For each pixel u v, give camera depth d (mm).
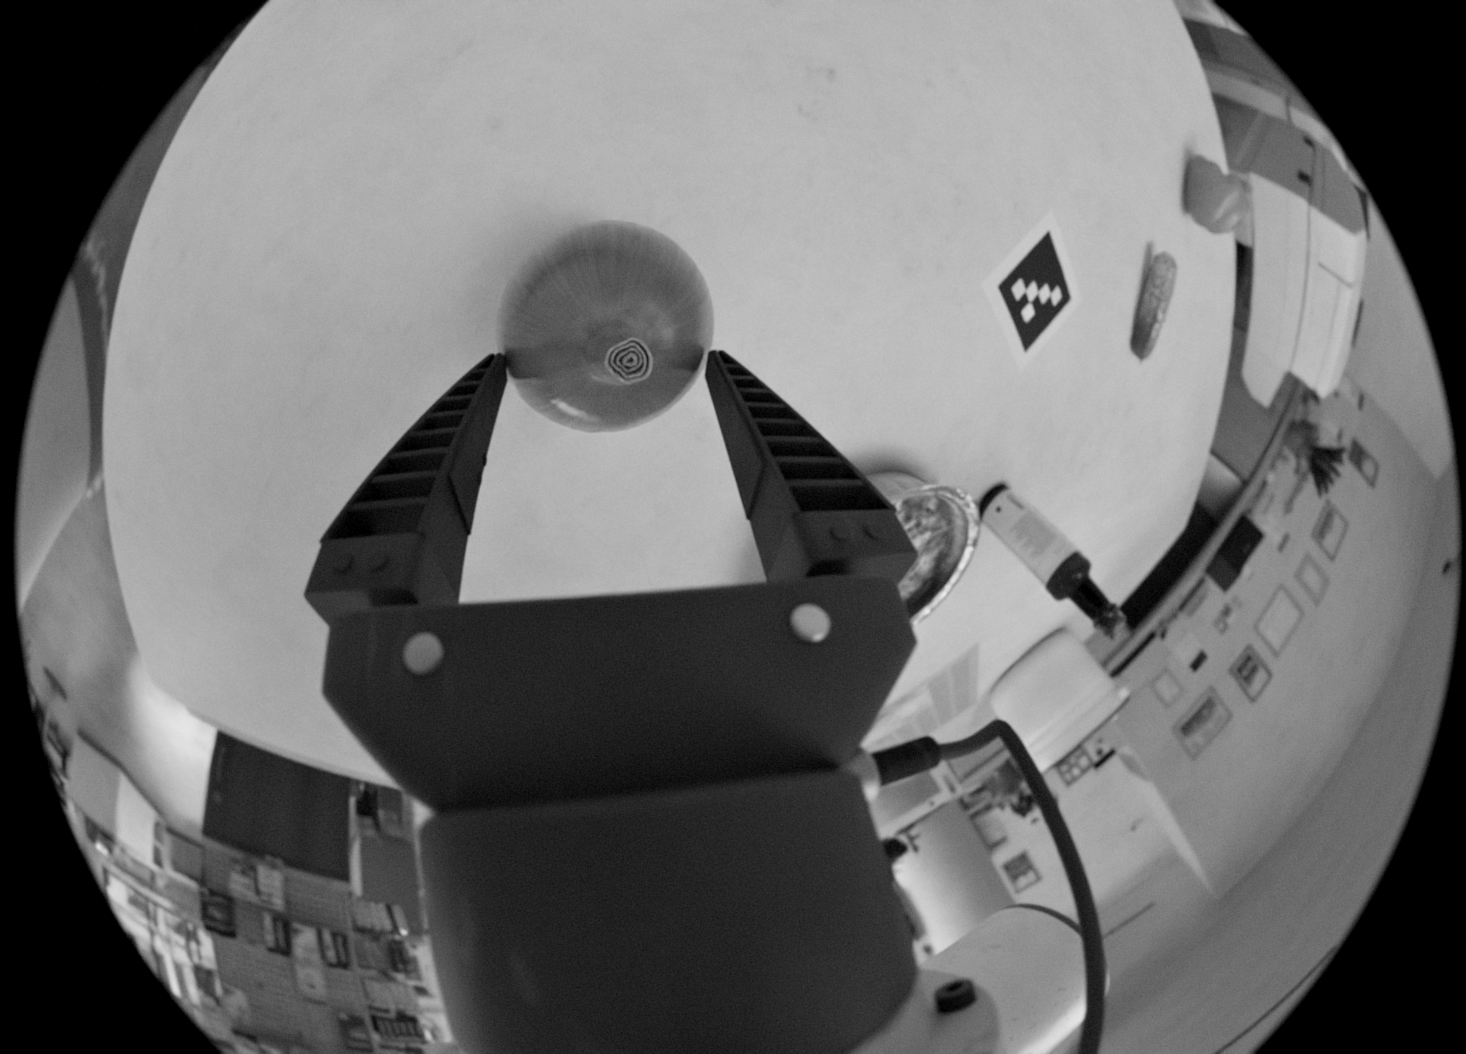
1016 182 177
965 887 2768
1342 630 1423
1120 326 286
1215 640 2912
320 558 58
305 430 144
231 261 72
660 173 141
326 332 124
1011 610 598
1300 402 2261
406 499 72
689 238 166
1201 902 1781
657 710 51
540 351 116
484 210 126
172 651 146
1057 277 233
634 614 59
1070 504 457
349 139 73
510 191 125
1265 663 2303
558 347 115
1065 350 284
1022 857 5183
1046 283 234
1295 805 1269
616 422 143
